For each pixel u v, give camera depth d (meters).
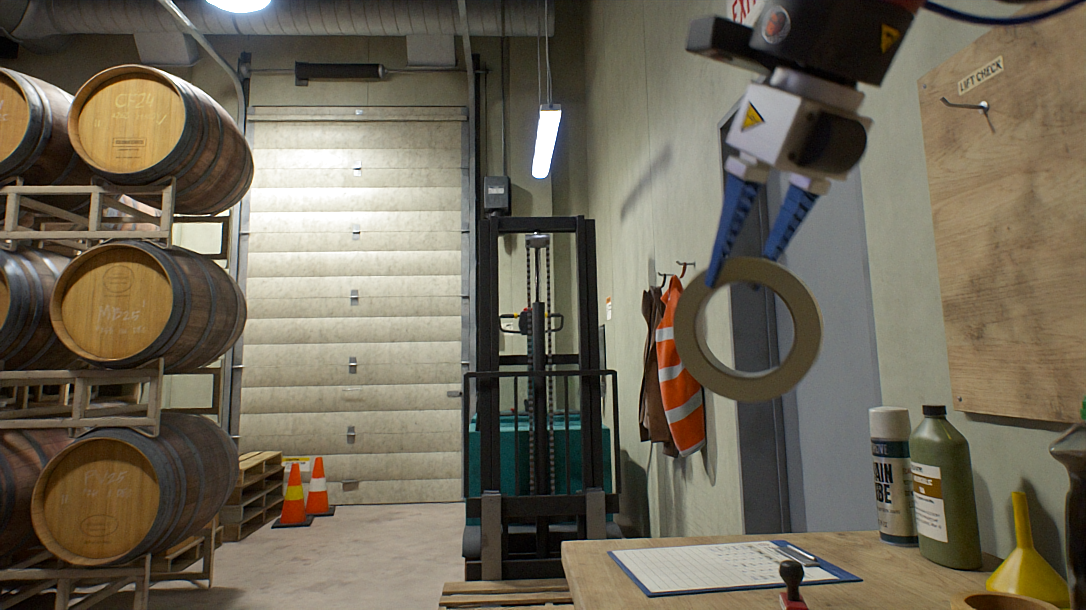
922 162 1.348
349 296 6.373
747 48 0.554
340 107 6.667
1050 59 1.007
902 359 1.421
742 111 0.527
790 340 2.368
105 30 6.052
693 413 2.814
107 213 5.338
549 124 3.838
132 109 3.501
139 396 5.929
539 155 4.435
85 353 3.274
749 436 2.428
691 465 3.056
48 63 6.655
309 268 6.398
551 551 3.779
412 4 6.051
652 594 0.951
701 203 2.862
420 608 3.495
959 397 1.212
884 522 1.195
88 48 6.699
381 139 6.633
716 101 2.648
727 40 0.542
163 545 3.315
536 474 3.764
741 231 2.550
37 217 4.142
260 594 3.754
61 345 3.613
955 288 1.224
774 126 0.500
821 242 2.130
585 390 3.799
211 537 3.895
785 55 0.471
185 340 3.445
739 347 2.478
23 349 3.399
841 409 2.012
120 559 3.106
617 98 4.942
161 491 3.159
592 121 6.344
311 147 6.586
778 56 0.528
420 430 6.207
